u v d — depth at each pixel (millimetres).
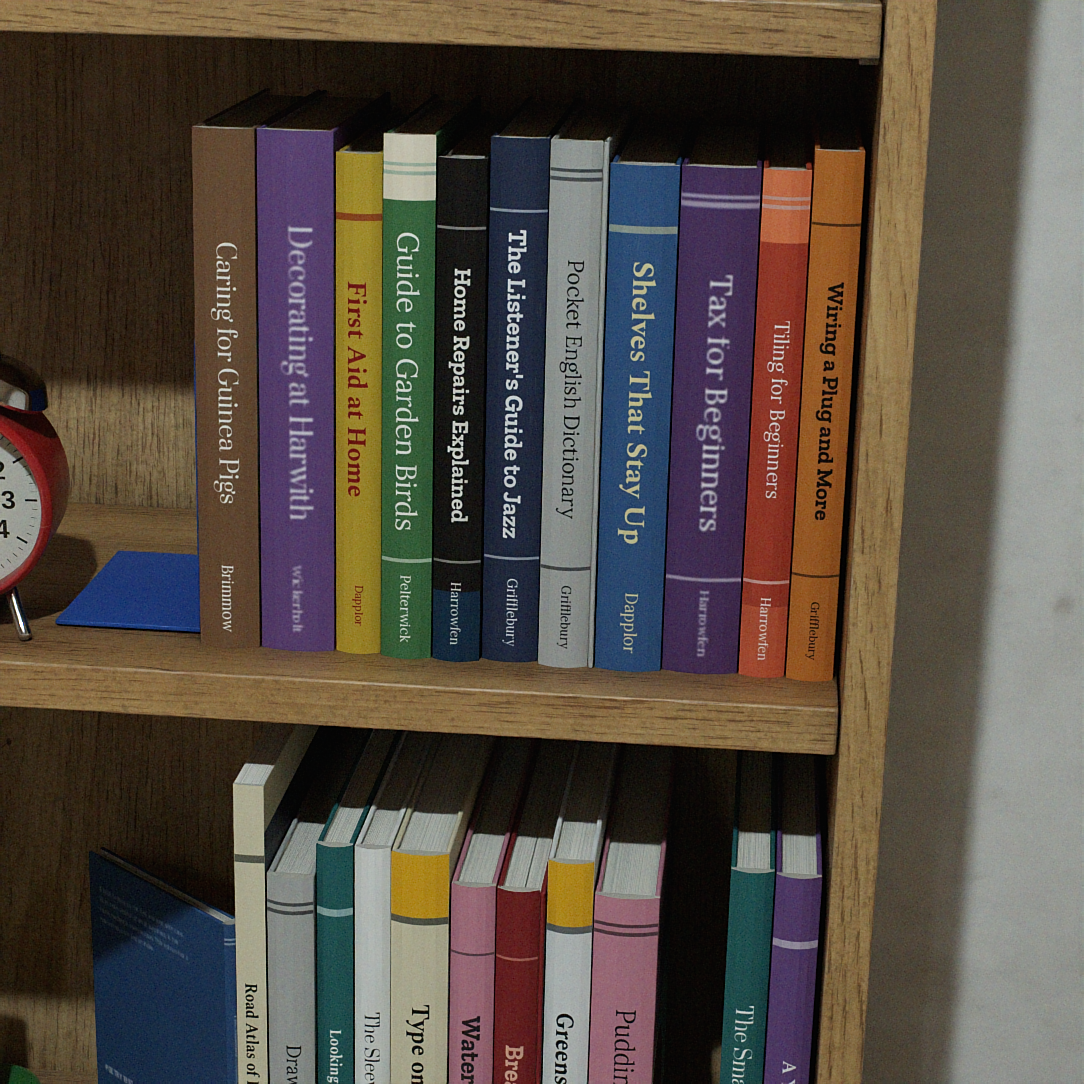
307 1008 1095
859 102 1170
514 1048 1089
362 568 1064
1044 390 1257
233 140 1011
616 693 1035
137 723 1333
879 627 1004
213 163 1014
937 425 1269
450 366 1029
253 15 961
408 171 1006
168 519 1270
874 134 984
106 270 1258
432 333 1029
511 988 1081
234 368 1040
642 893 1075
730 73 1197
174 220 1247
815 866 1071
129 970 1302
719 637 1056
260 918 1084
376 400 1043
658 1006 1132
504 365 1030
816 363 1014
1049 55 1207
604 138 1029
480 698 1038
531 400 1035
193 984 1259
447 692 1038
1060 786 1321
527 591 1060
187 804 1344
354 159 1010
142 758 1339
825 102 1196
